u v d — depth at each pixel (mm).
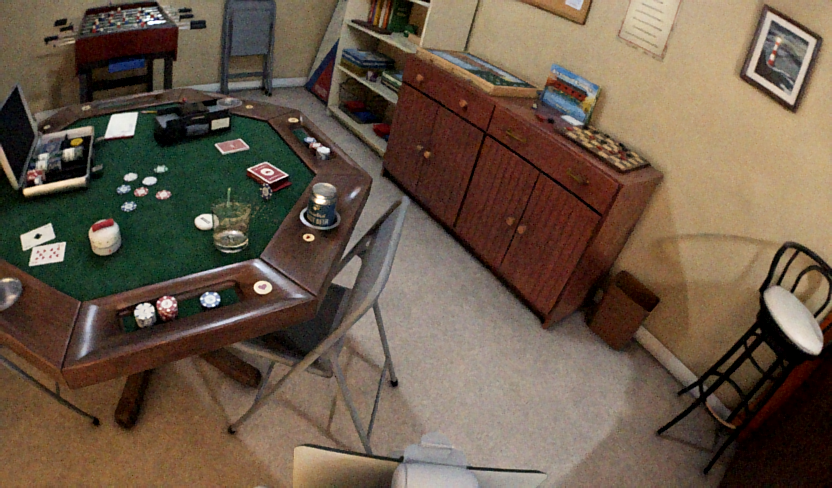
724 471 1490
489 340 1924
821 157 1178
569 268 1853
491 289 2209
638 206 1881
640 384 1877
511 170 1999
